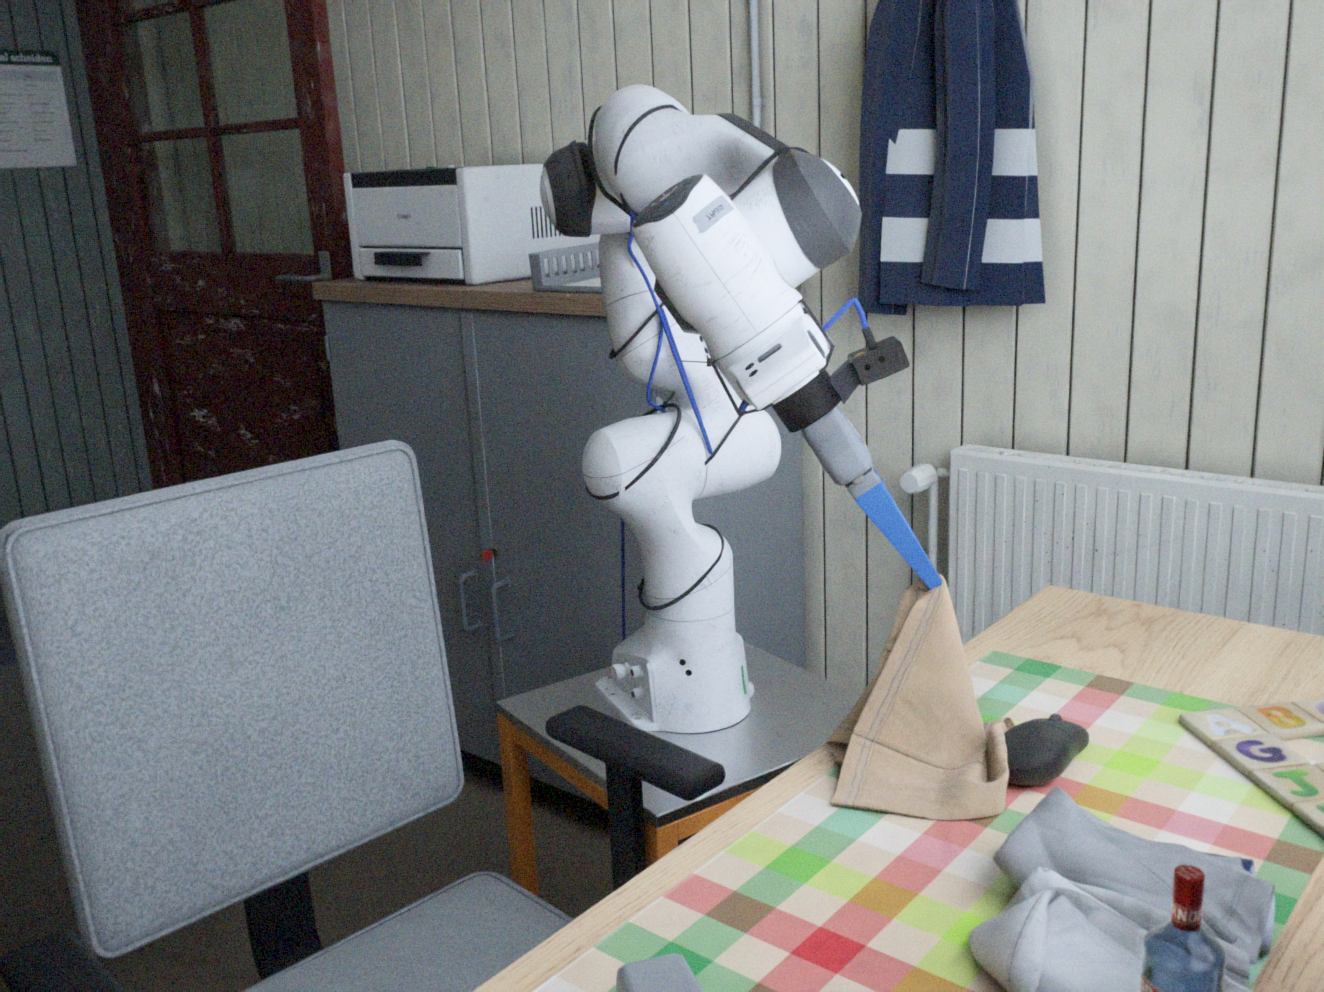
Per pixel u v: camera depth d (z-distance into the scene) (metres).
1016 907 0.785
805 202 0.999
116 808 1.133
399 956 1.277
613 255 1.447
